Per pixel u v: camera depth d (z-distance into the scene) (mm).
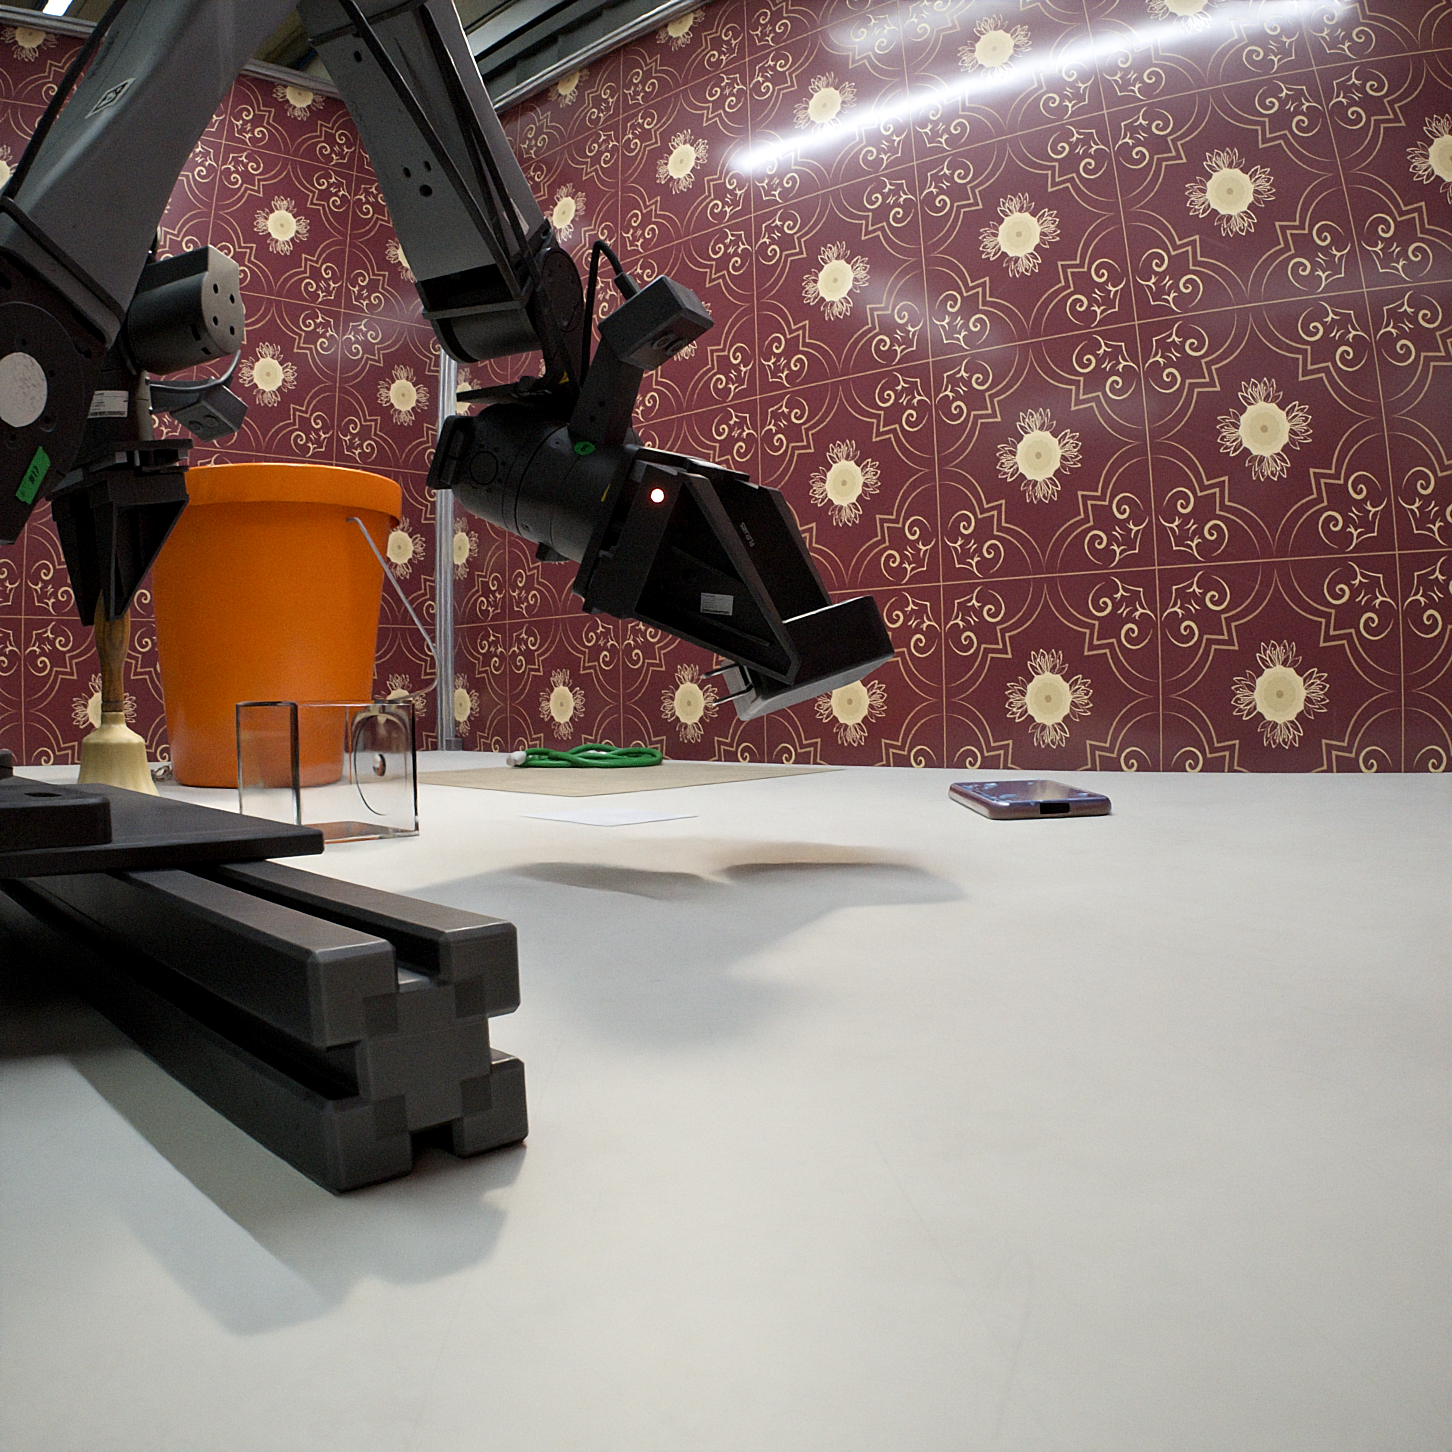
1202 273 911
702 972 313
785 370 1236
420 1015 170
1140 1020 242
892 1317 123
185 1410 92
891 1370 110
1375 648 817
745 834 628
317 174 1483
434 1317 122
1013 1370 107
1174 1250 131
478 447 553
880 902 412
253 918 180
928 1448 93
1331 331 831
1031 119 1019
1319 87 811
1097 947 319
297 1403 98
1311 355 846
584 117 1474
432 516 1647
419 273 533
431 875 486
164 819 273
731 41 1289
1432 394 772
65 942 257
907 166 1121
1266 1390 92
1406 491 794
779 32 1236
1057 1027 243
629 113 1412
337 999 159
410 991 169
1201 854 479
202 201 1348
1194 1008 246
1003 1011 260
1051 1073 212
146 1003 211
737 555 484
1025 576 1044
